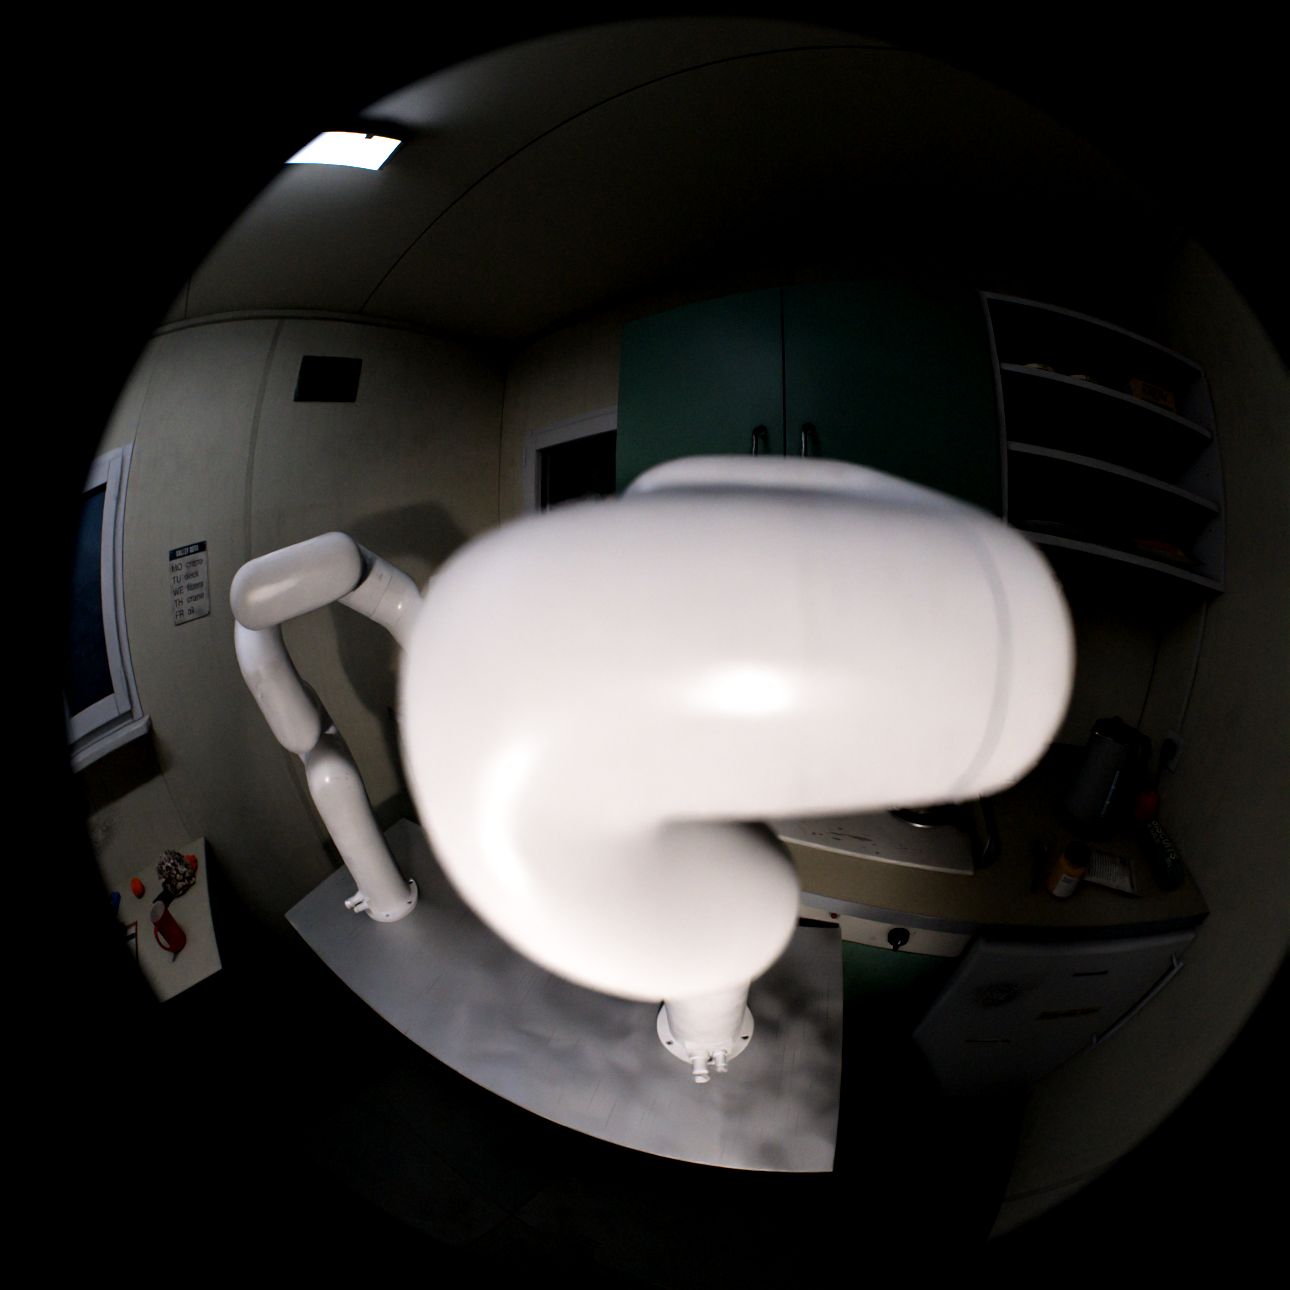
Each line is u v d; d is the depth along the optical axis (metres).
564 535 0.075
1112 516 0.605
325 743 0.423
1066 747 0.788
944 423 0.553
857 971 0.572
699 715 0.069
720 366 0.692
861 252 0.663
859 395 0.603
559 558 0.072
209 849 0.405
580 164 0.351
